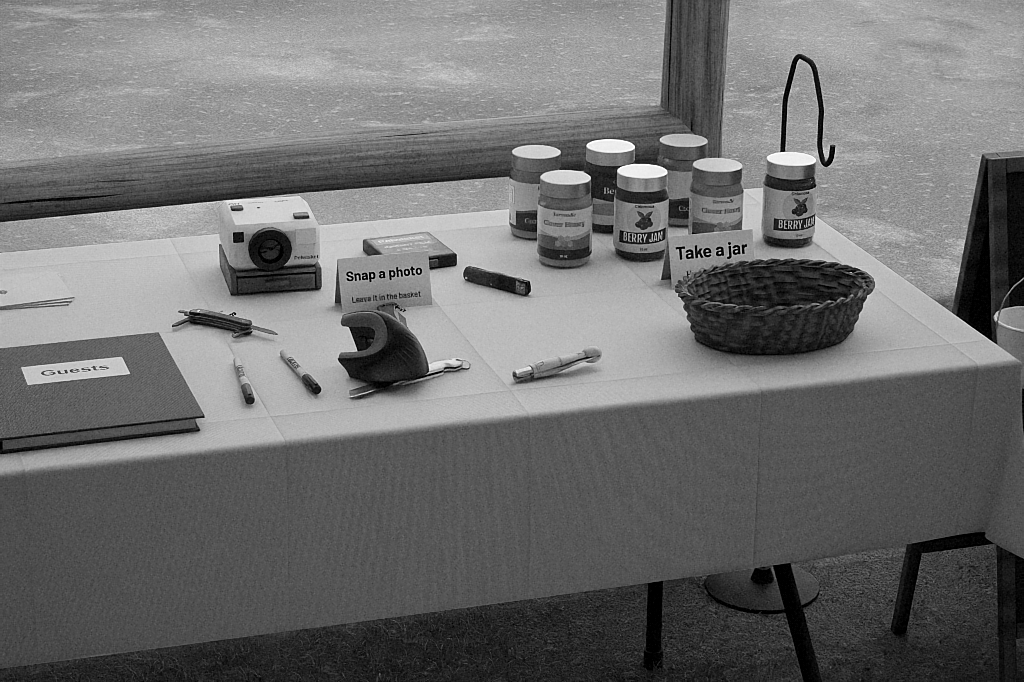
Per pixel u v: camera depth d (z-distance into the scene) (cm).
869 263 331.7
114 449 268.9
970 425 299.0
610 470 285.2
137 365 288.1
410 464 277.1
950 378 295.0
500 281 319.7
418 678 374.8
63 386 281.5
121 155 363.5
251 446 270.7
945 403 296.2
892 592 403.9
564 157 379.3
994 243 344.0
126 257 331.9
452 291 319.6
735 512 292.5
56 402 276.9
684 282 303.0
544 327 306.9
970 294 356.1
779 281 310.8
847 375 291.8
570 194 324.7
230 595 276.0
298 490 274.0
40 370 286.3
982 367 295.9
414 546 280.9
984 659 381.7
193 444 270.4
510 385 288.0
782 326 295.3
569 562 287.9
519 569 286.1
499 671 376.9
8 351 292.2
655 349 299.7
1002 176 342.9
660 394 285.6
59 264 328.9
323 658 380.7
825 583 406.9
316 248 317.8
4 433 268.1
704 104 383.5
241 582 275.8
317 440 272.7
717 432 287.8
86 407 275.5
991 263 345.3
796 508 295.0
